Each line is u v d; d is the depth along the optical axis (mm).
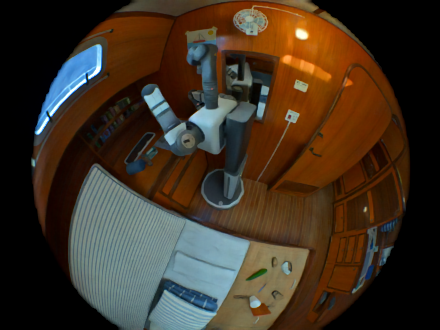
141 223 413
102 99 256
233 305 421
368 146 294
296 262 606
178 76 624
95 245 160
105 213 254
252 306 351
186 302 293
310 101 459
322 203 1293
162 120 358
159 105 340
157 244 483
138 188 628
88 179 202
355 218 591
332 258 628
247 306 399
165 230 546
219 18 186
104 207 254
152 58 392
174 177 825
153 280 378
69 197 227
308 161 759
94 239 167
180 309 228
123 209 337
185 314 202
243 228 1237
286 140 813
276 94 545
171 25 209
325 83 301
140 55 279
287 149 884
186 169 971
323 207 1254
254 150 1074
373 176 417
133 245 345
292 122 657
